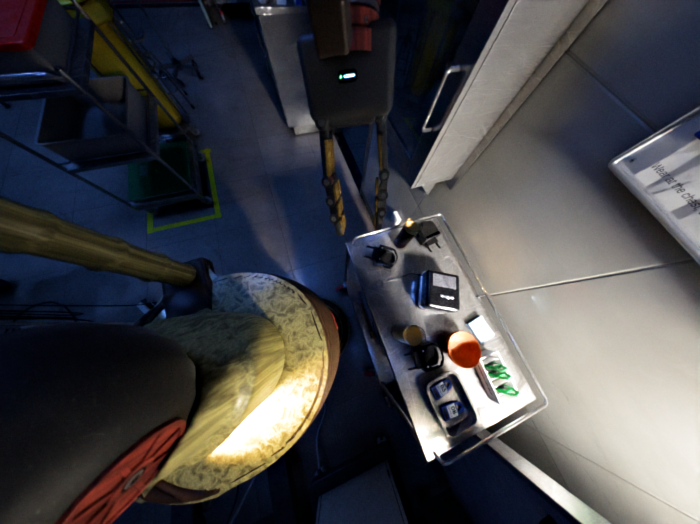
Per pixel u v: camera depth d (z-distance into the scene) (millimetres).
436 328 598
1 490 58
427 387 509
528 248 506
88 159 1014
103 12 1062
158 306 283
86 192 1541
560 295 467
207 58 2252
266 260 1493
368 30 133
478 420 494
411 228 572
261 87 2169
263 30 1235
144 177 1397
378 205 245
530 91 399
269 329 250
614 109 310
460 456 453
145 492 212
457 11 636
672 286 308
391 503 776
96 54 1142
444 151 522
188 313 282
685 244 278
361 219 1702
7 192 1479
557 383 541
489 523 693
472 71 341
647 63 270
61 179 1559
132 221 1497
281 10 1182
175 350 126
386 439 1181
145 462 93
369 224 1693
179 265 275
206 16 2365
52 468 65
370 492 856
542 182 433
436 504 992
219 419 147
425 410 520
